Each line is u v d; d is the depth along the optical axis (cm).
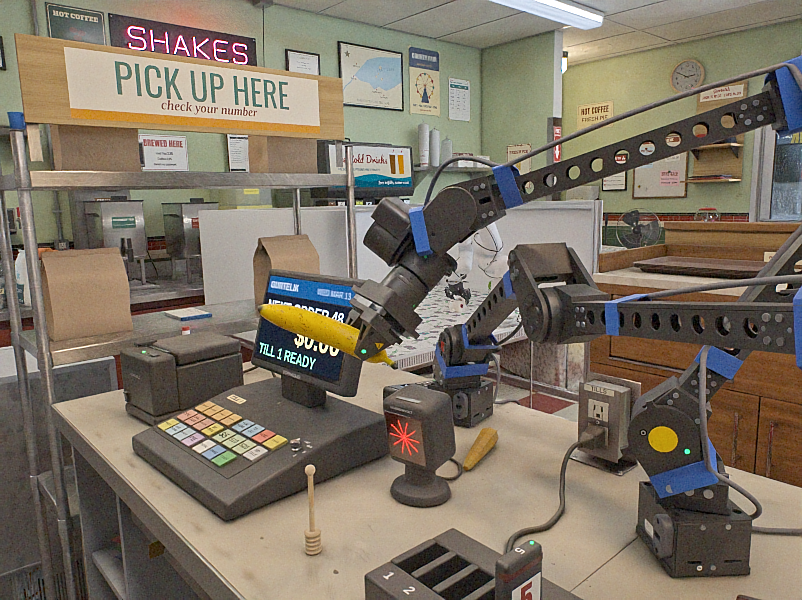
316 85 173.0
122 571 129.3
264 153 179.4
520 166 544.3
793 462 172.3
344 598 64.1
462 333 106.0
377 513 81.3
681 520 65.4
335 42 454.3
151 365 110.8
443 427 82.2
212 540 75.8
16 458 178.8
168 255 386.6
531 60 522.5
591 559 69.9
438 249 72.8
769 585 64.5
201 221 299.6
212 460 88.9
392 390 118.8
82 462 133.2
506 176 69.7
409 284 75.1
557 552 71.4
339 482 90.5
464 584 59.5
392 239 76.7
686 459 65.8
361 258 372.9
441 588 57.6
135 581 111.9
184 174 150.4
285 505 84.0
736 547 65.6
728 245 230.4
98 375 190.4
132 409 119.2
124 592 122.3
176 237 348.9
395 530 77.0
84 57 132.8
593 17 447.7
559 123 520.1
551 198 524.4
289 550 73.2
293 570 69.2
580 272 75.0
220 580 68.1
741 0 435.2
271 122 164.7
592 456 96.6
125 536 109.8
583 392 94.1
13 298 154.7
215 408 106.0
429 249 73.1
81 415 122.1
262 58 416.1
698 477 65.0
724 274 193.0
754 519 77.5
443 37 516.4
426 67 517.7
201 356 117.8
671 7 447.8
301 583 66.8
